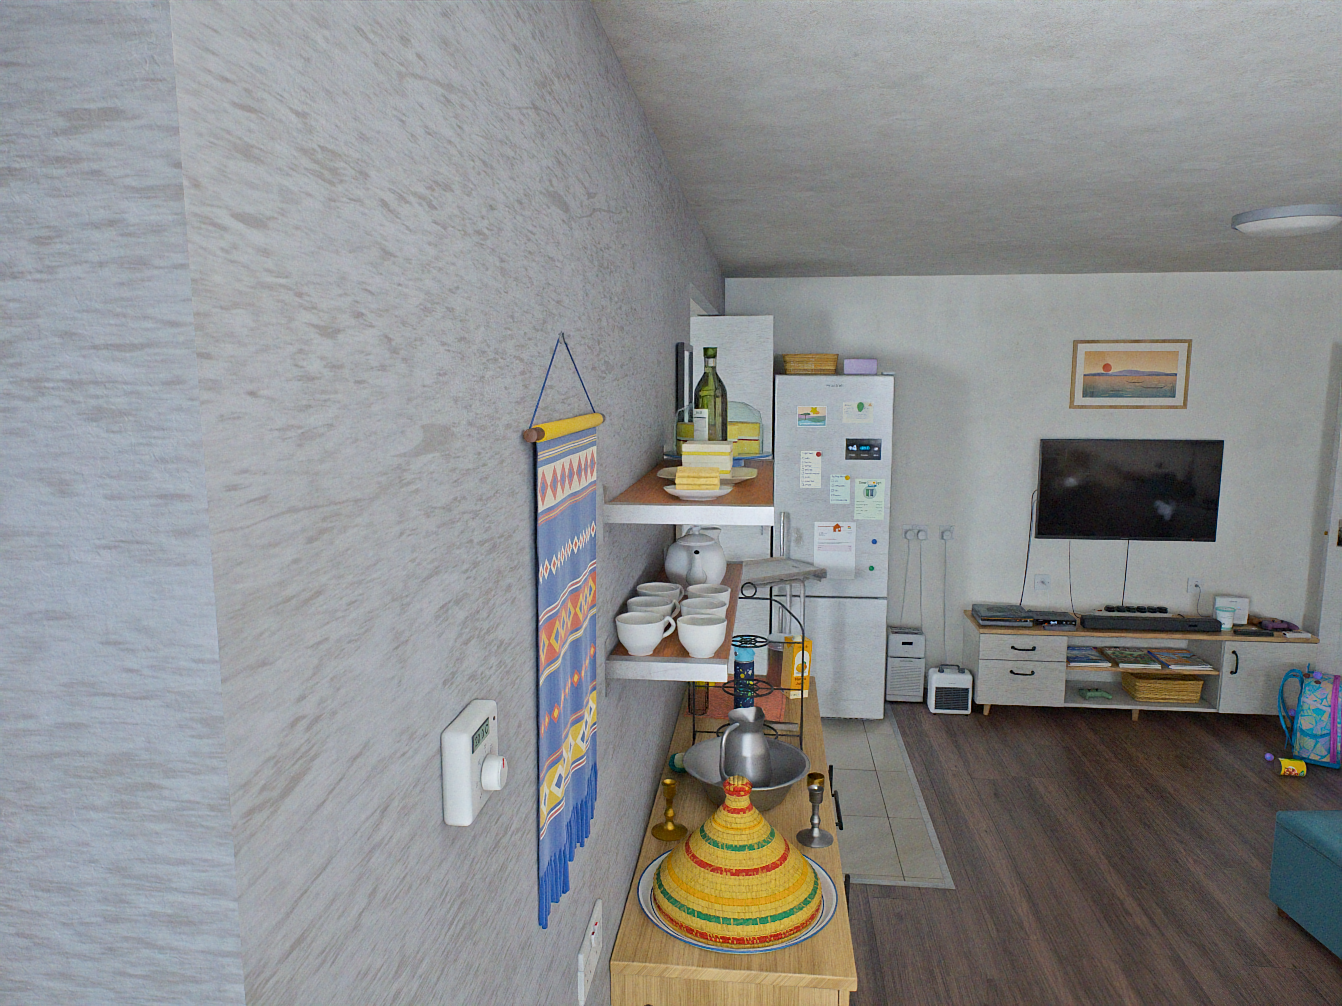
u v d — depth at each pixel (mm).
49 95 425
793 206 2957
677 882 1723
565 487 1161
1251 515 5000
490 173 880
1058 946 2911
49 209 433
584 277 1323
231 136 461
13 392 448
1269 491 4972
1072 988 2711
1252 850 3497
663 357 2291
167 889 479
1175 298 4885
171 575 453
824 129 2033
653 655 1562
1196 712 4930
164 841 475
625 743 1767
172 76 417
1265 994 2684
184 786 469
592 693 1397
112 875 482
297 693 533
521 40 980
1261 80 1699
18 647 469
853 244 3815
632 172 1753
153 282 432
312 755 552
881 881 3283
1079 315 4951
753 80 1695
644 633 1533
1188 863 3405
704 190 2700
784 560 4573
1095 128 2028
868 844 3546
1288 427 4915
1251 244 3829
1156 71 1648
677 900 1697
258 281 487
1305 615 5044
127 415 443
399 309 671
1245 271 4825
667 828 2049
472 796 774
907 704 5055
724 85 1724
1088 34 1469
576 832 1284
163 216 427
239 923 478
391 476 661
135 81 419
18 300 441
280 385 510
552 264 1131
